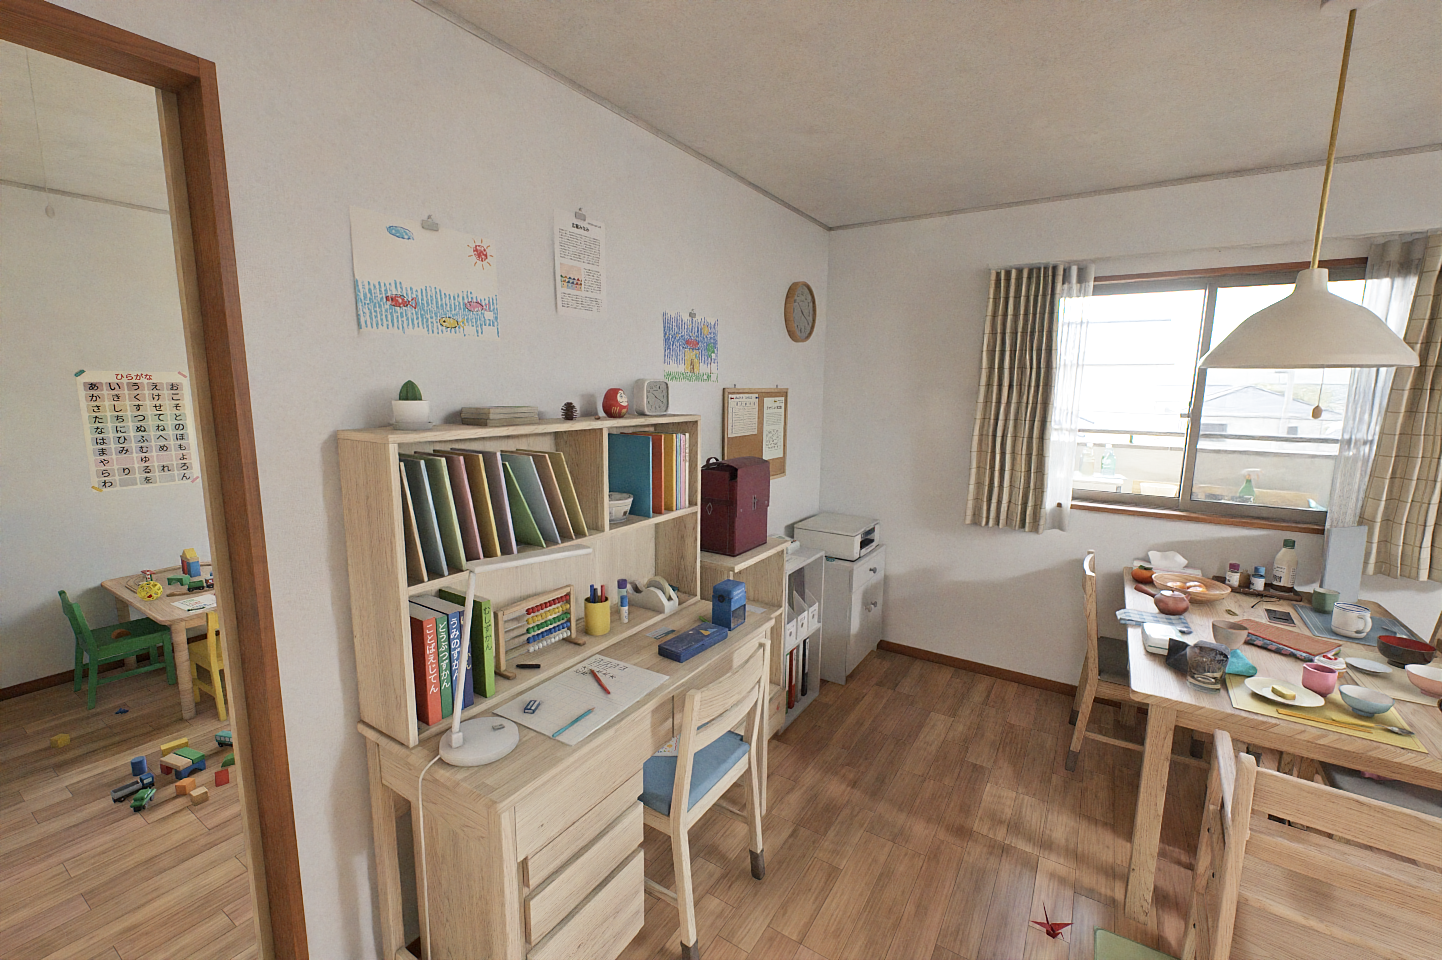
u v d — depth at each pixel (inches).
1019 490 116.93
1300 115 77.97
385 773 55.87
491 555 58.45
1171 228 103.63
